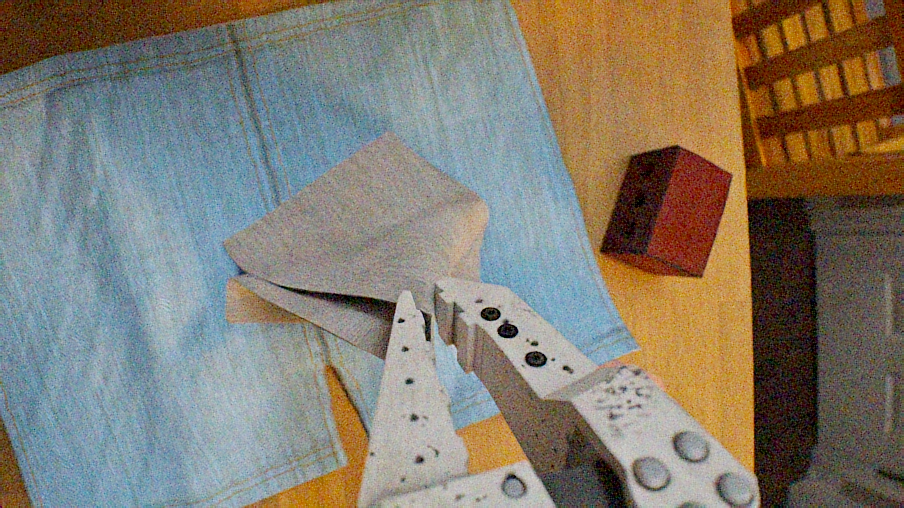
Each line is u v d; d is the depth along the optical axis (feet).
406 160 1.112
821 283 5.610
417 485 0.329
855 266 5.211
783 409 5.633
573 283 1.236
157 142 0.997
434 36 1.139
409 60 1.119
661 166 1.172
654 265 1.205
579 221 1.254
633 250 1.159
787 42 3.925
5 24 0.950
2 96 0.933
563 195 1.240
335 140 1.103
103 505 0.999
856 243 5.183
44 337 0.955
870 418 5.115
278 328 1.028
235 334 1.006
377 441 0.356
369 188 1.101
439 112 1.152
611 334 1.177
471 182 1.184
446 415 0.372
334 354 1.067
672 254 1.141
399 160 1.109
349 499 1.138
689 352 1.358
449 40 1.153
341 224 1.087
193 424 0.998
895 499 4.803
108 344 0.983
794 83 3.975
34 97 0.943
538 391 0.383
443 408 0.377
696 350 1.364
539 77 1.237
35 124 0.947
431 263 0.596
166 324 0.970
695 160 1.153
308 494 1.116
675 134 1.337
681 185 1.143
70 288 0.971
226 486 1.047
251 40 1.062
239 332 1.009
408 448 0.351
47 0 0.969
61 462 0.979
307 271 0.890
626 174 1.291
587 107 1.271
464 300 0.470
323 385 1.110
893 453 4.877
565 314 1.207
